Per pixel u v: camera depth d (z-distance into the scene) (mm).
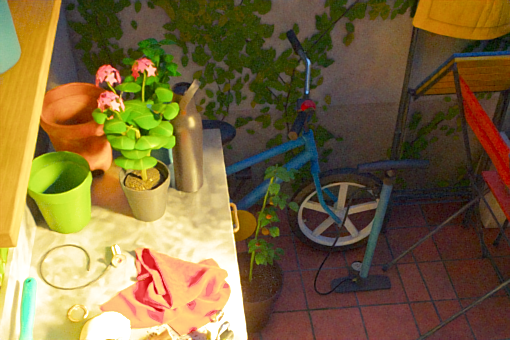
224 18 1900
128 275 1177
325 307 2193
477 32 1115
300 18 1927
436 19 1119
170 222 1269
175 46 1962
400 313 2176
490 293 1905
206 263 1184
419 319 2159
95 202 1307
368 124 2270
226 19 1902
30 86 672
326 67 2065
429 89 1970
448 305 2199
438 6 1100
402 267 2314
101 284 1162
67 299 1139
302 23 1940
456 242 2397
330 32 1973
